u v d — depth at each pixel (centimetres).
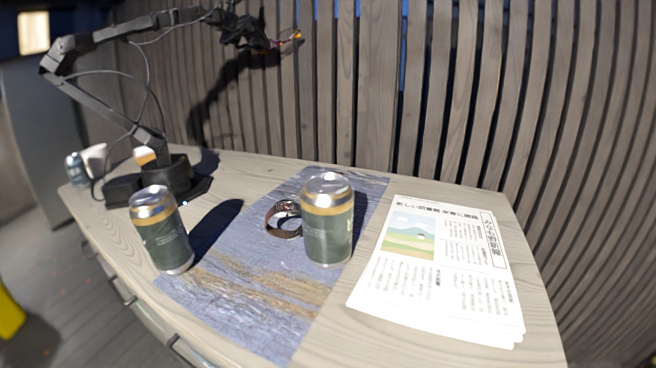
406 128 60.6
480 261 29.3
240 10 60.9
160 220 24.0
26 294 80.3
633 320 49.8
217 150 82.0
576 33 33.7
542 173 50.5
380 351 20.8
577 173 45.9
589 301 57.4
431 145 60.0
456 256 30.5
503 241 36.0
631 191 39.4
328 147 71.6
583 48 33.7
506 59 43.6
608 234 47.3
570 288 58.3
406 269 28.8
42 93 118.3
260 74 69.0
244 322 23.2
